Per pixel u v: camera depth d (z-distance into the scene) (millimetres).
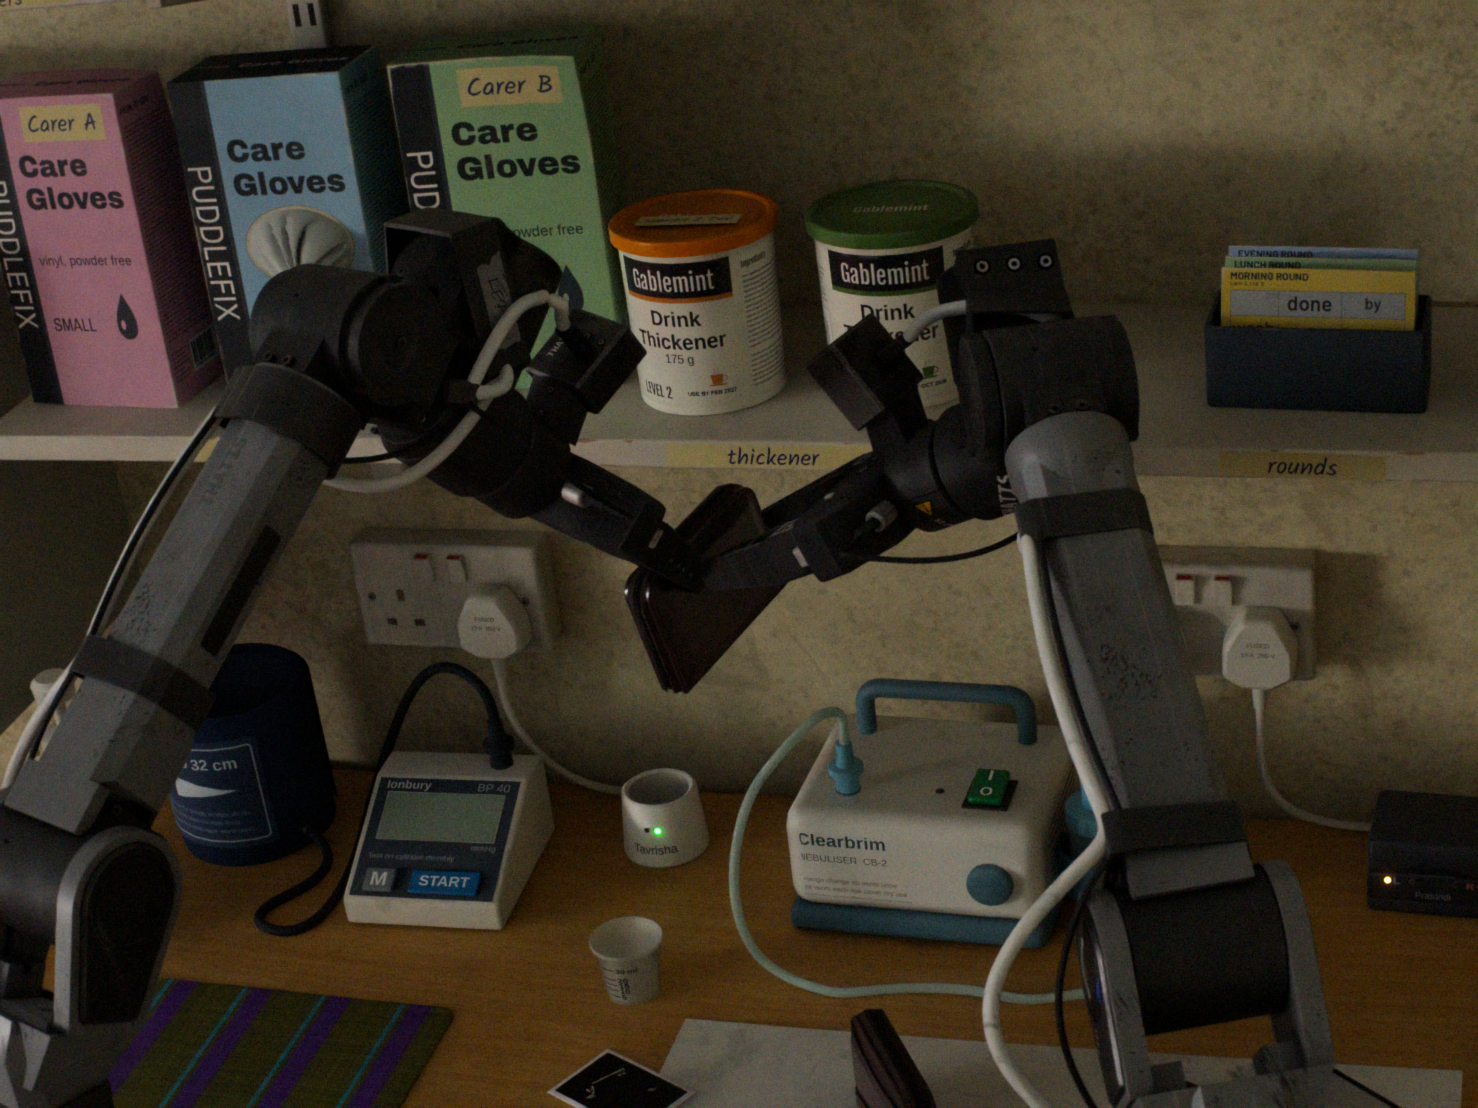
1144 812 932
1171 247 1521
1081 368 1053
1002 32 1487
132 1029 1009
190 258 1556
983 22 1487
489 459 1152
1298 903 915
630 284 1428
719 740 1791
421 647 1827
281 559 1826
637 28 1552
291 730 1741
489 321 1129
